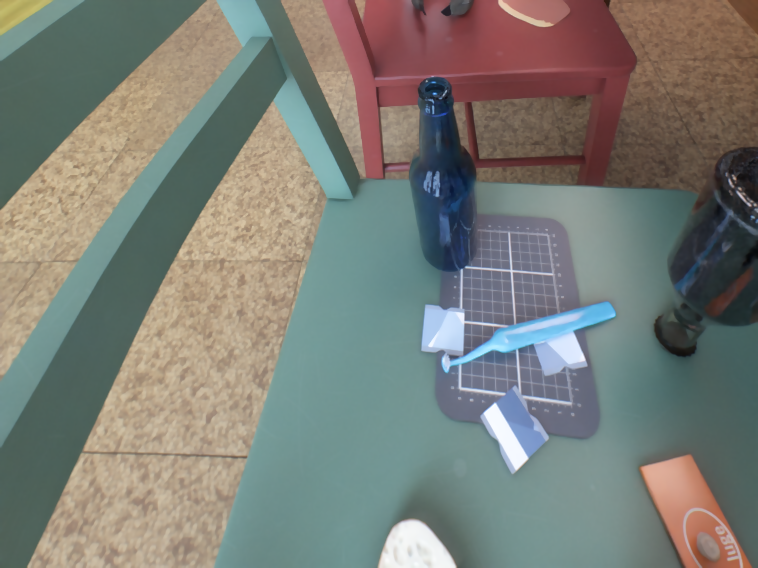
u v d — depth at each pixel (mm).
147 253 269
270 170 1151
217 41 1617
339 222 519
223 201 1096
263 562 331
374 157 830
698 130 1110
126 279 254
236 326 878
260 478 363
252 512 350
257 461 370
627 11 1496
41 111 219
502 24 772
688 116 1144
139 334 889
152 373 837
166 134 1290
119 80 259
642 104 1189
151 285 273
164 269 284
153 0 278
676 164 1044
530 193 521
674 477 336
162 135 1289
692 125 1122
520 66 686
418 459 360
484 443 363
